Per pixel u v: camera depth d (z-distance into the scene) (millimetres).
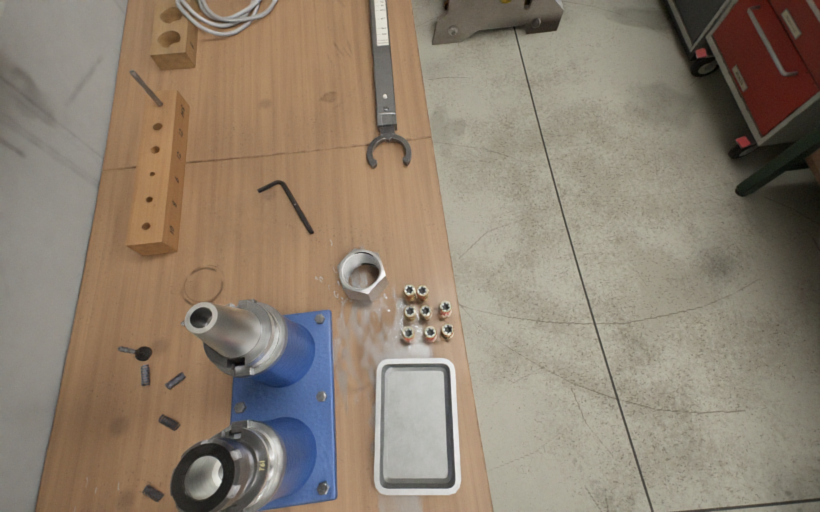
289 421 474
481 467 480
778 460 1269
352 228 596
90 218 618
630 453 1284
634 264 1500
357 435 496
